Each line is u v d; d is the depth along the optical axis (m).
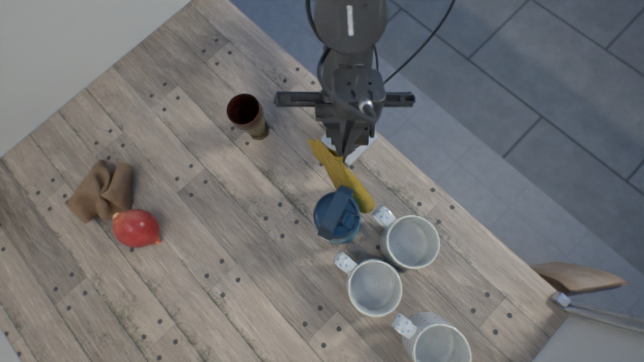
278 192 0.631
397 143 1.503
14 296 0.615
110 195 0.599
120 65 0.725
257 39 0.718
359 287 0.573
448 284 0.570
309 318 0.572
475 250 0.581
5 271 0.628
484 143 1.476
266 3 1.740
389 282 0.572
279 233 0.611
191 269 0.606
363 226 0.604
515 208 1.397
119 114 0.695
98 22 0.640
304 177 0.635
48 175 0.671
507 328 0.548
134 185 0.654
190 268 0.606
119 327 0.589
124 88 0.710
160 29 0.742
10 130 0.663
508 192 1.416
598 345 0.453
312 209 0.618
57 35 0.603
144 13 0.695
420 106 1.539
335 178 0.502
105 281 0.611
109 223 0.638
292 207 0.622
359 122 0.369
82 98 0.711
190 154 0.662
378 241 0.596
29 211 0.655
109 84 0.715
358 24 0.263
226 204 0.632
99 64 0.702
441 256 0.582
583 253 1.336
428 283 0.573
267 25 1.706
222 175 0.647
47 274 0.621
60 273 0.620
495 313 0.554
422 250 0.581
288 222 0.615
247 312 0.581
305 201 0.623
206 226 0.624
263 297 0.585
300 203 0.623
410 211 0.605
